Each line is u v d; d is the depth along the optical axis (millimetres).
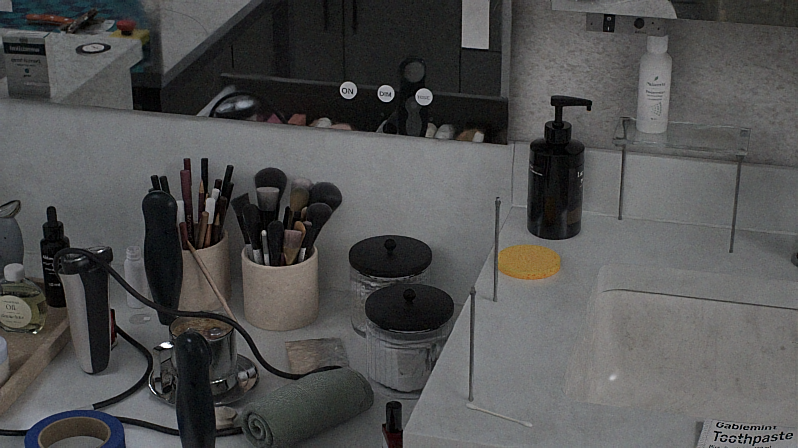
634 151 1960
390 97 1980
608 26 1760
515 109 1978
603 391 1909
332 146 2053
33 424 1828
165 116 2099
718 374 1893
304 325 2043
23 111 2154
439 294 1898
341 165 2062
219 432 1800
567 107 1959
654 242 1919
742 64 1878
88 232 2209
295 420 1757
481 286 1812
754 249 1900
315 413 1775
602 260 1873
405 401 1874
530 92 1964
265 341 2010
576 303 1773
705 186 1942
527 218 1947
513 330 1715
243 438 1800
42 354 1932
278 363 1958
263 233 1973
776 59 1865
